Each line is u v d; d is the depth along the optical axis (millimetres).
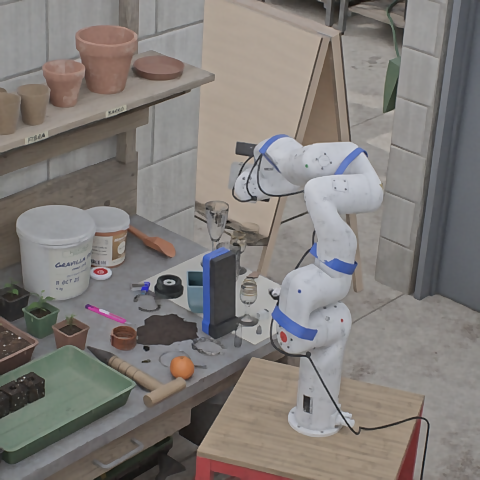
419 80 5116
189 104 4090
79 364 3265
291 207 6131
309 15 8541
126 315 3522
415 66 5109
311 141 5235
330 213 2876
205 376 3293
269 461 3028
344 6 8148
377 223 6039
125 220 3715
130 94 3471
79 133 3651
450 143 5189
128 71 3473
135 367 3254
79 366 3265
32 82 3585
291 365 3649
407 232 5386
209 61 5085
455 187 5275
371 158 6658
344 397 3267
